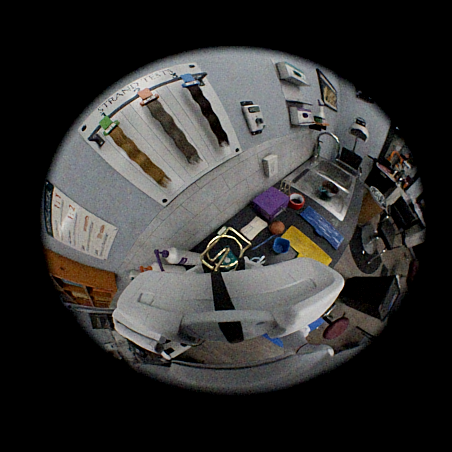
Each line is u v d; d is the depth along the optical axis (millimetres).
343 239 326
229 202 504
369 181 710
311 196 498
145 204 260
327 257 325
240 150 310
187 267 543
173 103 75
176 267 478
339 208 403
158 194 259
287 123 286
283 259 414
